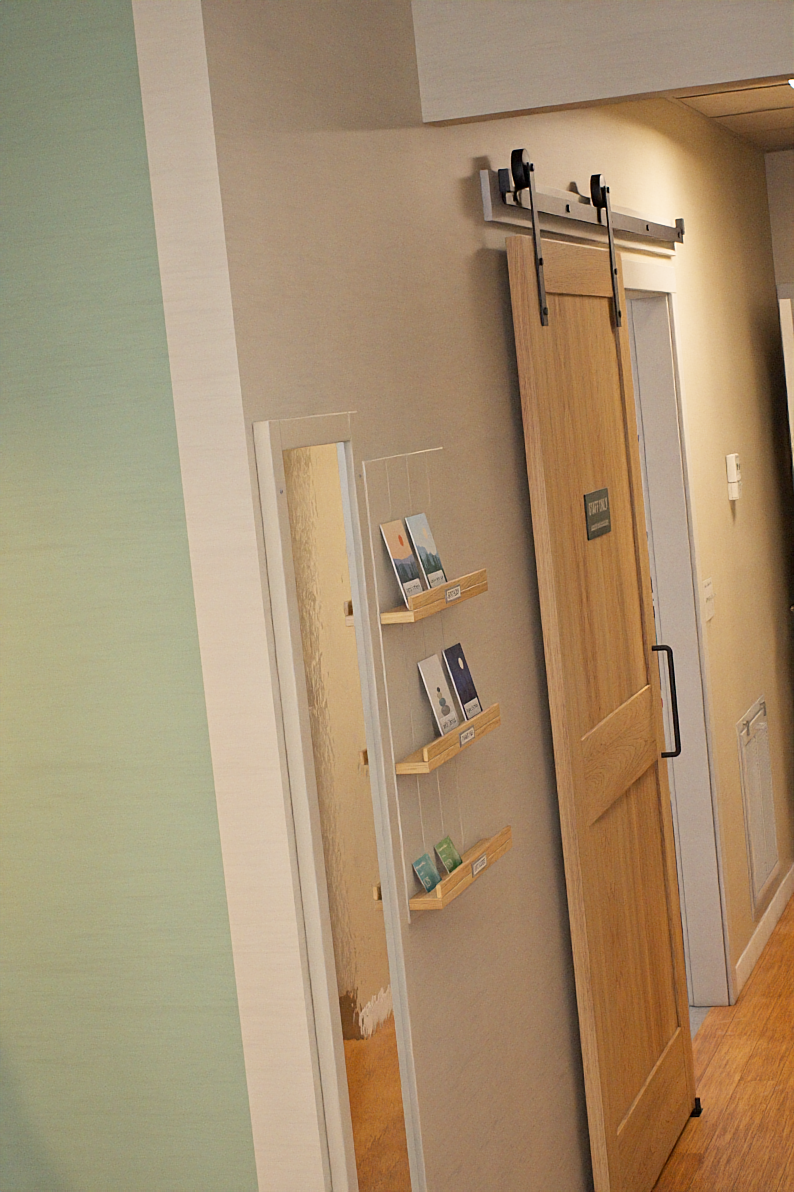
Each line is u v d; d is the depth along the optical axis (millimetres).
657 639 6405
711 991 6465
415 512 3791
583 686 4739
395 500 3687
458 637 3989
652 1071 5133
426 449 3925
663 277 6167
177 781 3181
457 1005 3872
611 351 5260
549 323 4673
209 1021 3208
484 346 4350
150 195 3097
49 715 3228
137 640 3175
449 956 3846
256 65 3238
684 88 3923
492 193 4421
